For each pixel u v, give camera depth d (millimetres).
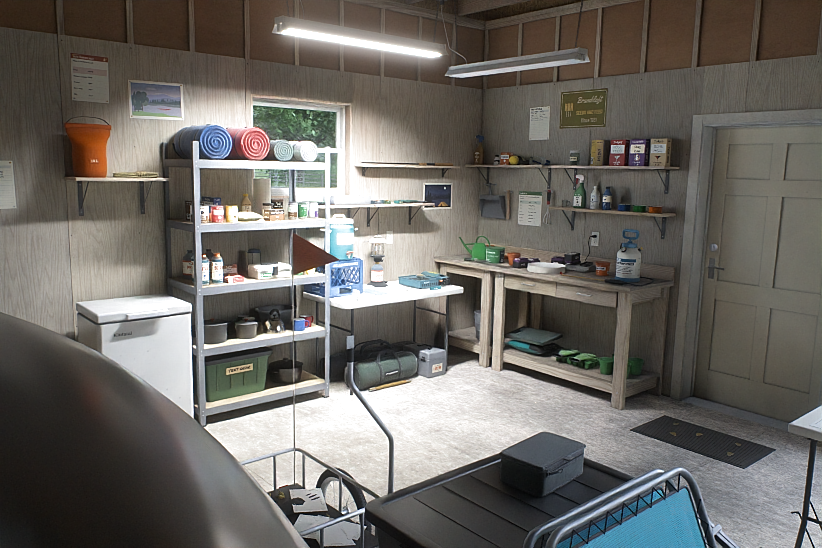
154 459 1572
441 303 6257
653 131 5110
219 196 4837
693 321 5081
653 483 1761
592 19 5448
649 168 4920
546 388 5356
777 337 4718
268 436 4297
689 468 3948
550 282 5279
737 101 4624
